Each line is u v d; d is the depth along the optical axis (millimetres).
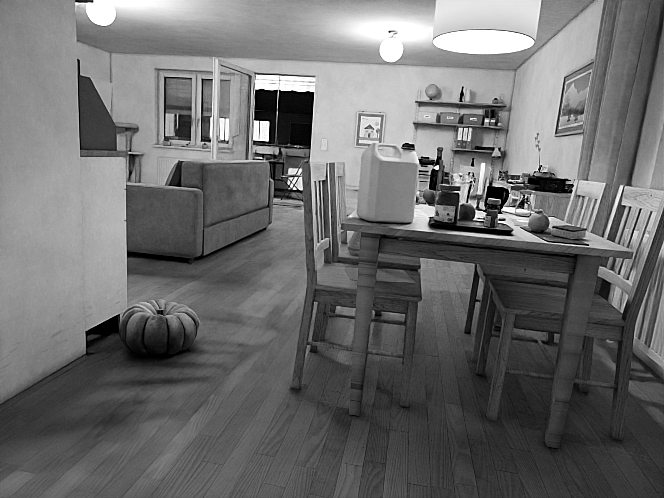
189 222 3643
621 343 1679
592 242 1524
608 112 2721
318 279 1908
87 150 1983
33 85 1665
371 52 6375
